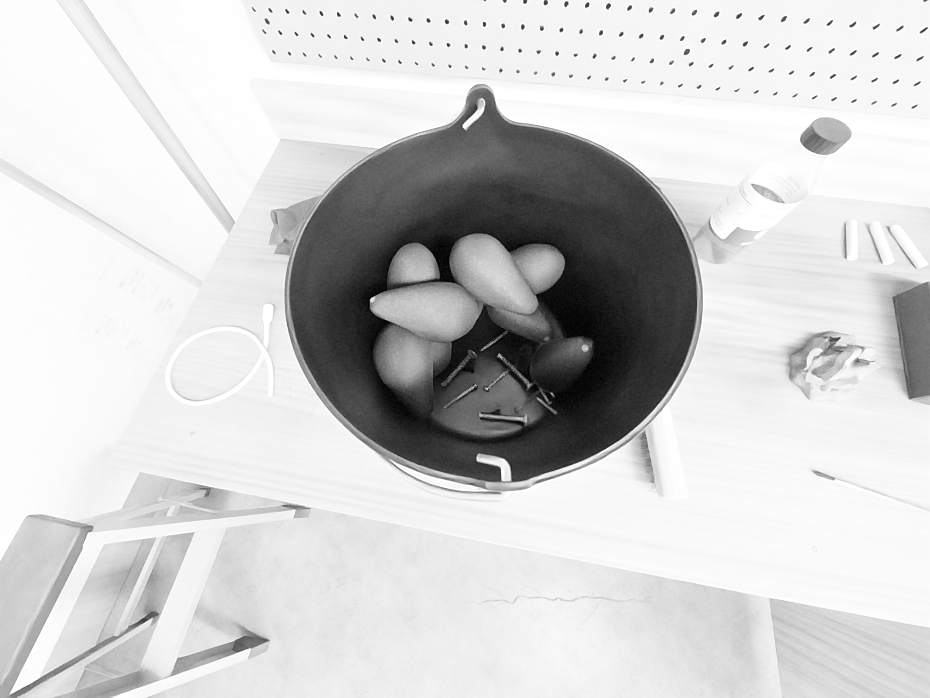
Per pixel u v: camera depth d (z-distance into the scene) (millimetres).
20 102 705
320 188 609
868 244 539
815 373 447
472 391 457
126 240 855
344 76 549
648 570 382
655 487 414
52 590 632
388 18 447
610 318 372
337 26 465
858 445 426
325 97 568
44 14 535
